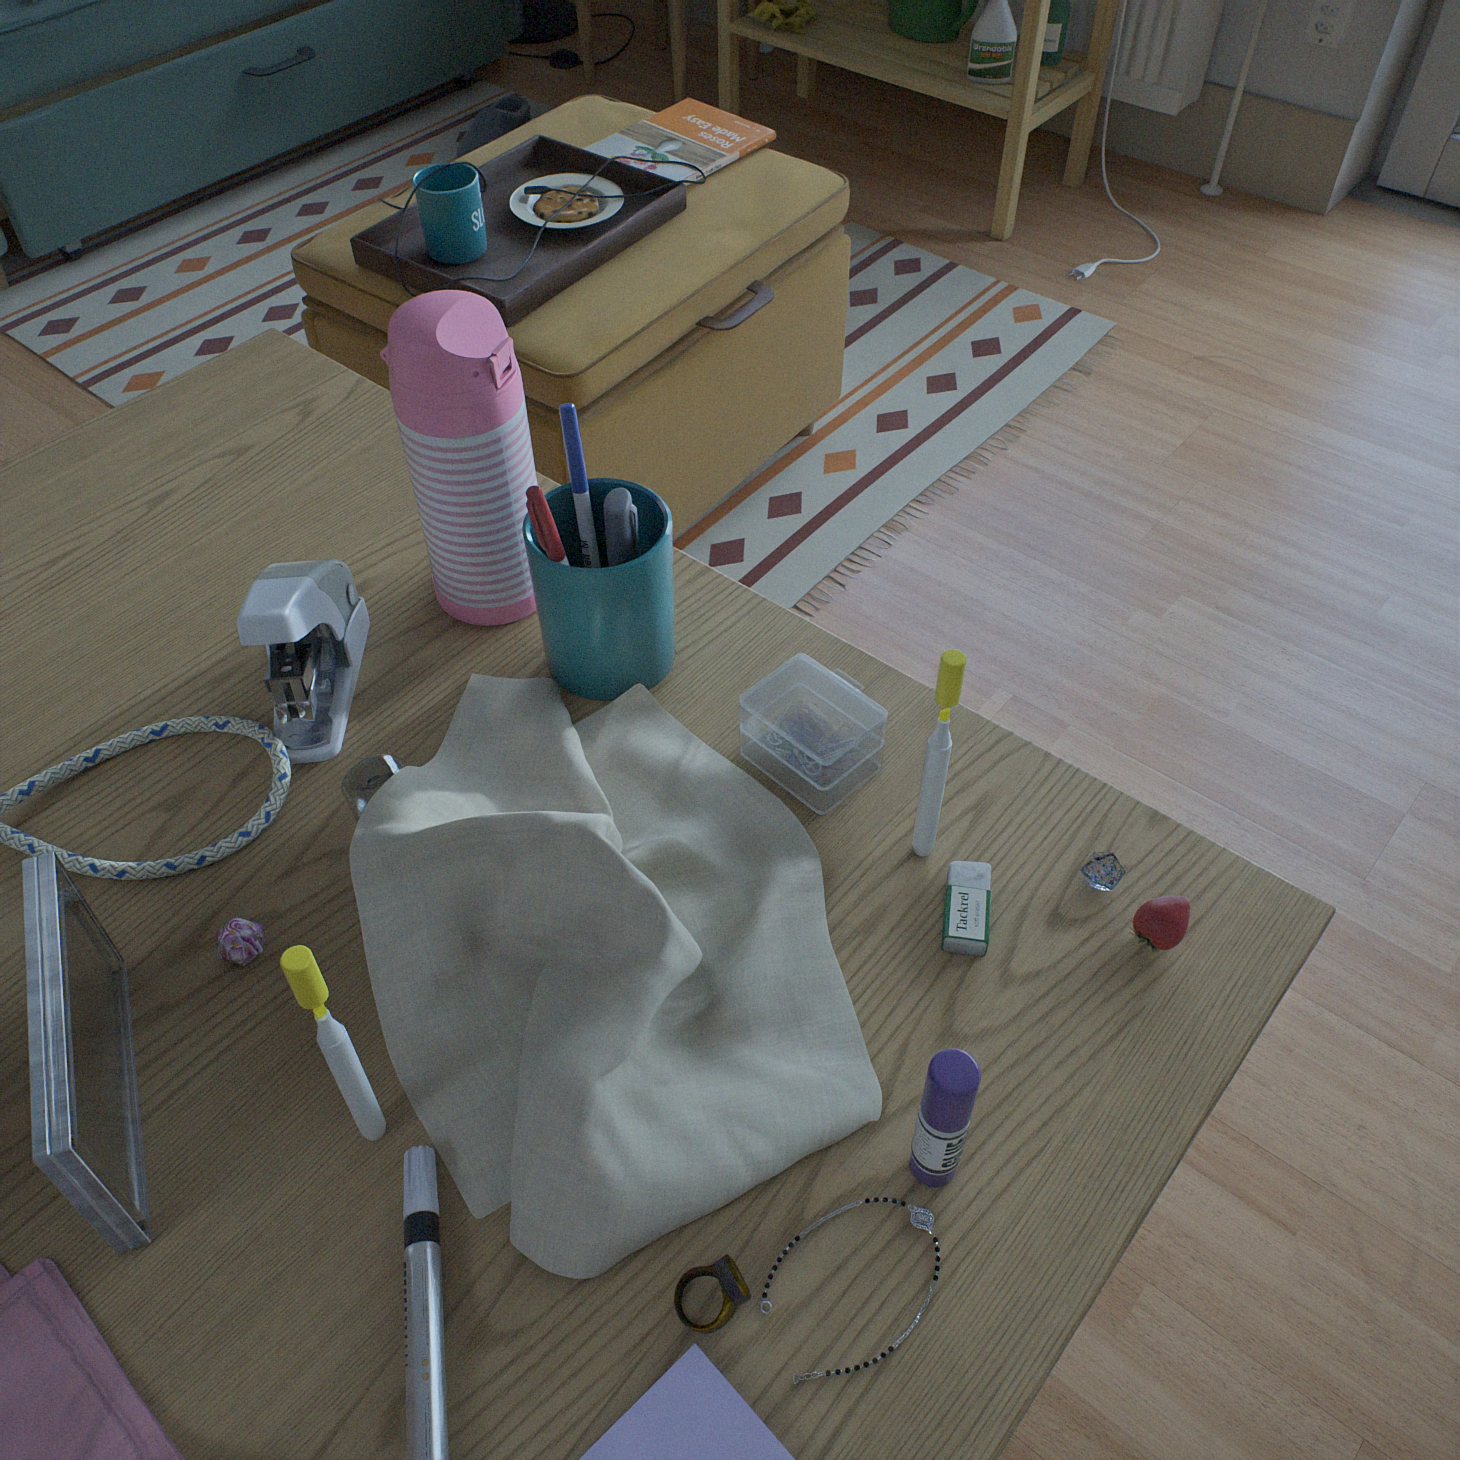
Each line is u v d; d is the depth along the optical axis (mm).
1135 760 1697
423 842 630
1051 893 667
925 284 2477
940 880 673
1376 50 2432
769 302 1737
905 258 2541
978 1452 499
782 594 1908
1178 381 2264
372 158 2837
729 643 789
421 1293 524
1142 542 1984
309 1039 616
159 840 694
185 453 920
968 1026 617
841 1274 542
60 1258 551
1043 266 2525
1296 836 1614
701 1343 525
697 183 1776
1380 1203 1312
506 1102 592
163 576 834
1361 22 2422
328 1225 558
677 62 2876
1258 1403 1193
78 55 2333
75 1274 546
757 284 1762
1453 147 2564
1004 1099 593
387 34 2779
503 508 741
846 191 1866
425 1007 616
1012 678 1797
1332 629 1854
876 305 2430
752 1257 547
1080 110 2628
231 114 2595
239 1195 567
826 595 1912
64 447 925
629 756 725
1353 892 1558
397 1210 562
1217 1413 1188
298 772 725
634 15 3364
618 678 742
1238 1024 617
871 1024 618
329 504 881
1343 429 2166
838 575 1941
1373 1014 1451
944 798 708
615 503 693
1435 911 1540
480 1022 619
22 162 2344
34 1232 558
